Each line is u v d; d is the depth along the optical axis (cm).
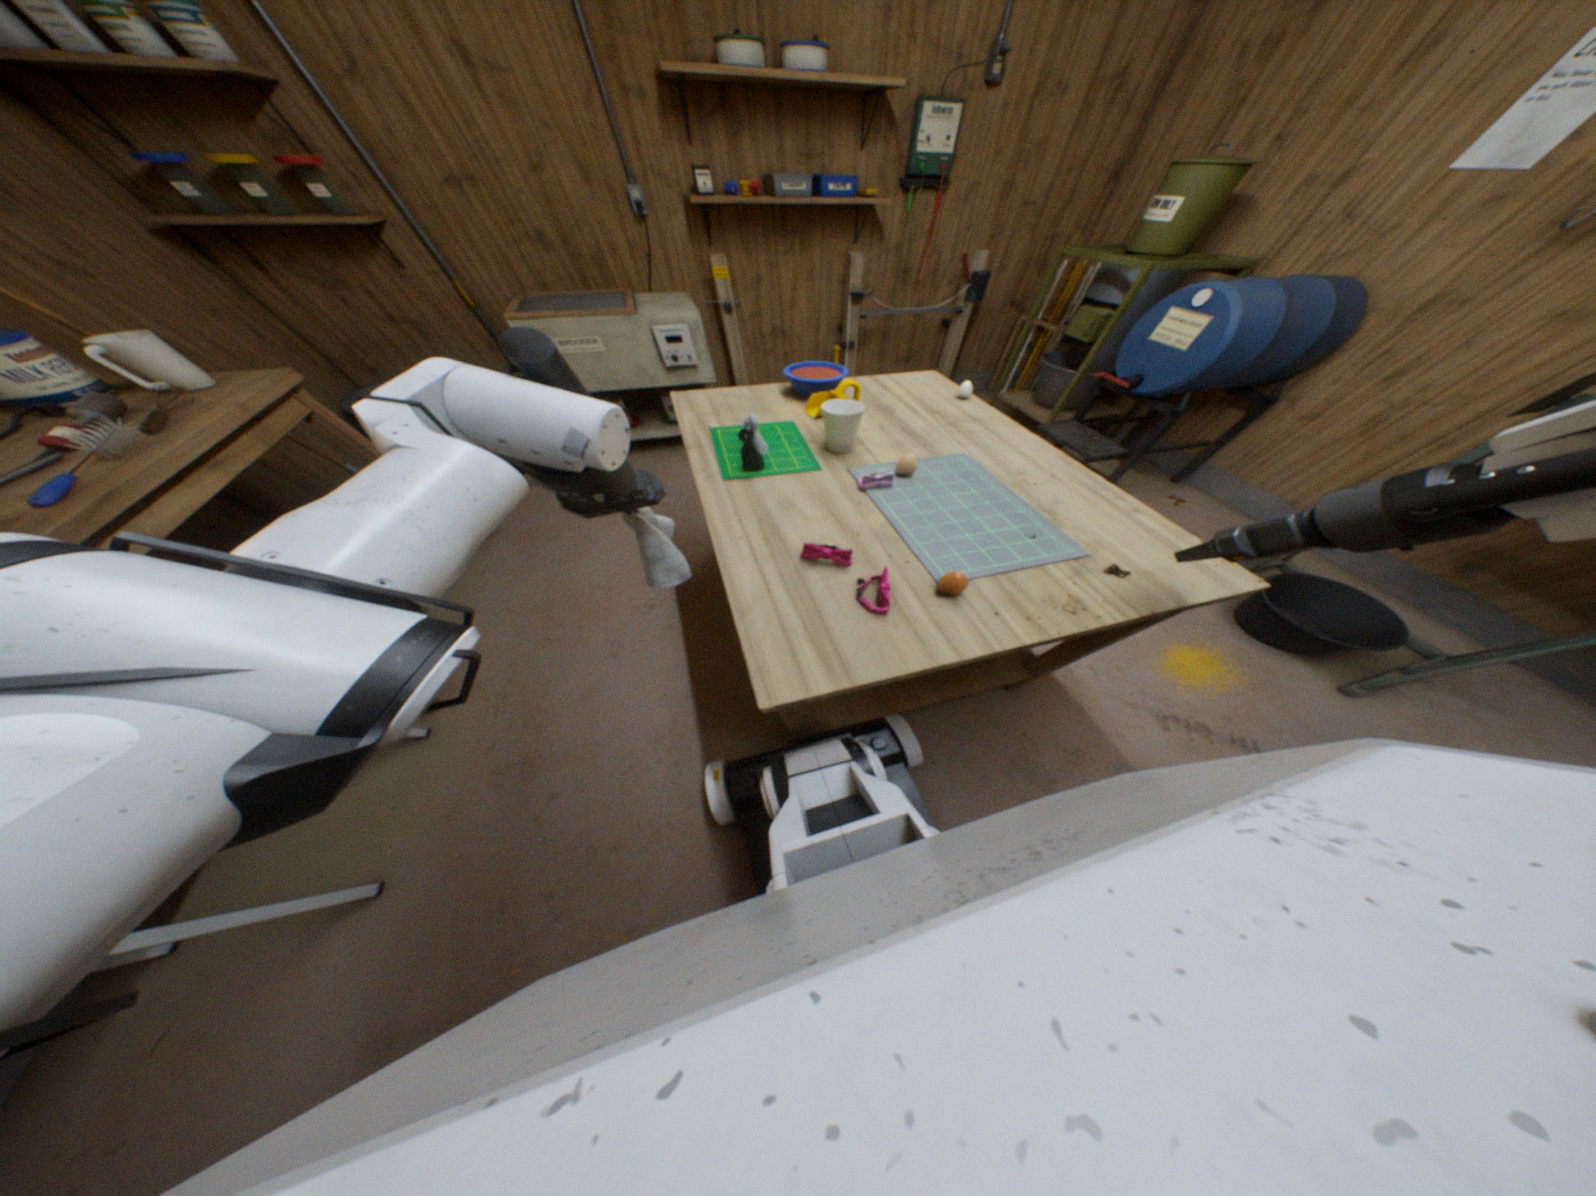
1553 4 105.7
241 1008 80.3
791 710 61.4
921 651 52.4
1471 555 145.1
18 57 103.8
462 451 22.4
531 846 100.0
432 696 16.4
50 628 11.0
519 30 129.0
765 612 56.5
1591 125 106.1
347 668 14.5
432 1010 80.5
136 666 11.7
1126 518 73.3
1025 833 8.3
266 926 88.8
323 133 136.8
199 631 12.6
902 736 102.8
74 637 11.2
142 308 129.6
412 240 164.5
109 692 11.6
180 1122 70.7
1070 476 83.1
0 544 11.4
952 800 109.0
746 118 157.9
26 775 9.4
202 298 147.9
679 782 110.9
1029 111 176.9
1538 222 116.2
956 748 118.8
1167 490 217.6
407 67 129.8
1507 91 114.4
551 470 32.9
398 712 15.3
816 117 162.4
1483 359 130.8
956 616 56.6
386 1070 5.8
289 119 132.8
